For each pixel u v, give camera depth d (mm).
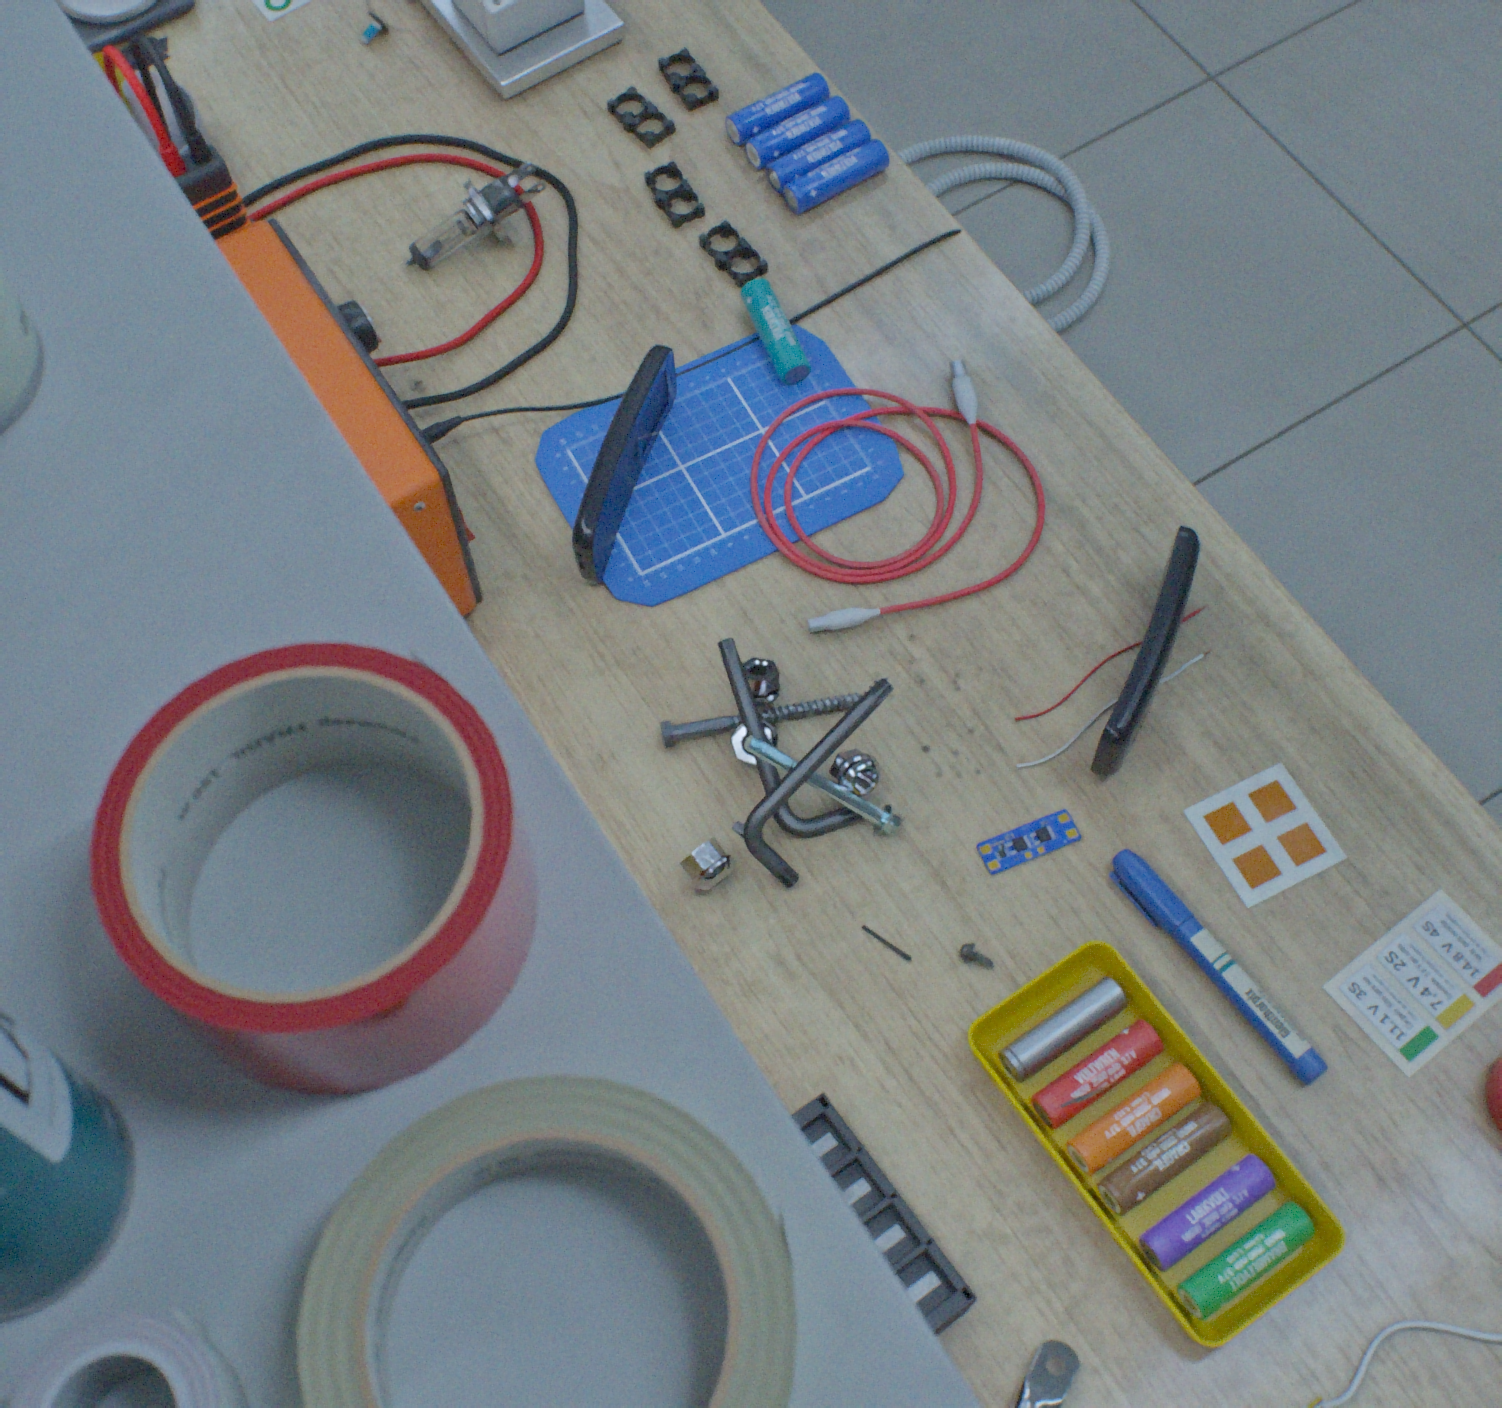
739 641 1015
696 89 1191
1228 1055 908
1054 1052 892
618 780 980
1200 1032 913
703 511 1049
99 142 585
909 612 1020
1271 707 990
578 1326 425
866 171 1143
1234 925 937
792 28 2439
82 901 474
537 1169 441
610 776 982
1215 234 2273
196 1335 410
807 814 969
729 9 1221
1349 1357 846
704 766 983
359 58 1210
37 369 542
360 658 448
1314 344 2197
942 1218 877
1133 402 2167
